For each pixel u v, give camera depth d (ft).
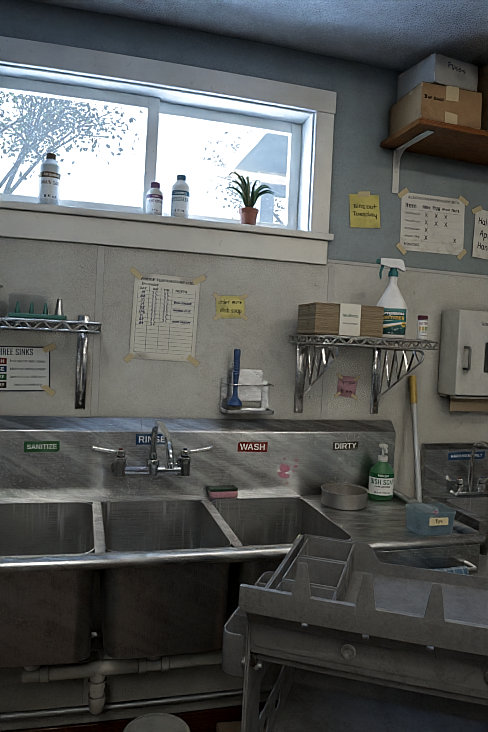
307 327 6.055
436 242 7.017
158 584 4.490
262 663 2.874
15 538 5.488
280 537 6.239
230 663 2.796
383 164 6.783
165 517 5.888
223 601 4.681
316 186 6.500
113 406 6.040
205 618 4.616
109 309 5.984
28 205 5.635
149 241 6.030
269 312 6.465
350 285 6.722
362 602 2.209
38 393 5.827
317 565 3.252
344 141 6.633
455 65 6.089
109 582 4.432
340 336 5.631
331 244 6.645
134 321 6.052
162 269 6.116
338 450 6.605
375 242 6.798
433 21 5.668
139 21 5.936
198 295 6.226
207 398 6.314
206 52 6.146
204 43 6.136
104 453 5.884
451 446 7.140
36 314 4.988
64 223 5.787
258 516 6.164
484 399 7.102
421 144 6.572
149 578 4.467
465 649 2.093
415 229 6.927
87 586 4.376
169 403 6.201
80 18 5.772
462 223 7.113
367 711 3.422
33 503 5.528
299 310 6.321
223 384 6.339
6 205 5.579
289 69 6.412
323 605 2.256
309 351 6.367
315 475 6.541
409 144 6.560
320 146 6.492
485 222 7.204
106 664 5.222
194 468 6.151
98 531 4.835
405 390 6.986
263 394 6.471
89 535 5.598
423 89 5.996
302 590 2.282
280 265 6.476
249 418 6.456
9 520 5.470
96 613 6.083
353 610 2.220
